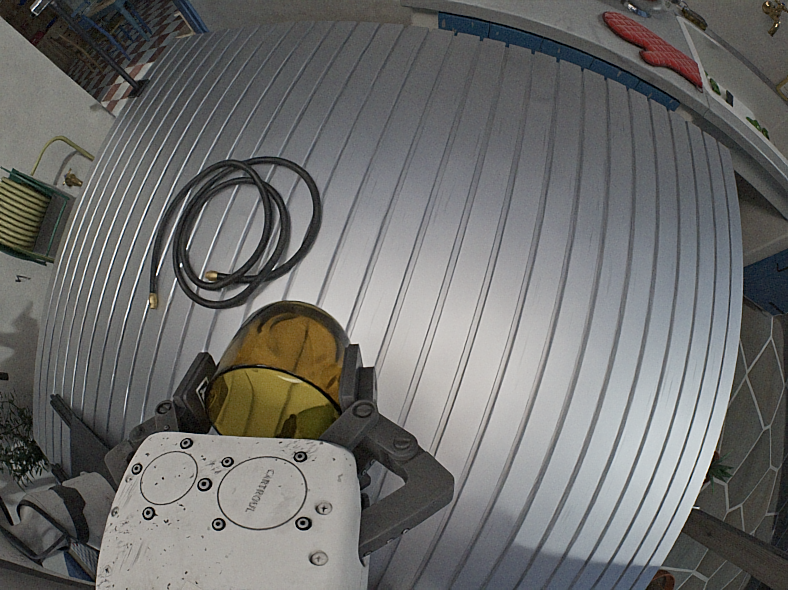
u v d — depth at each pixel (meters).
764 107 0.523
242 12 1.366
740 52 0.475
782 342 1.016
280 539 0.080
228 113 0.591
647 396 0.410
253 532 0.081
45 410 0.544
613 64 0.551
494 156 0.505
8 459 0.478
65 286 0.586
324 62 0.585
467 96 0.532
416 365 0.465
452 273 0.482
